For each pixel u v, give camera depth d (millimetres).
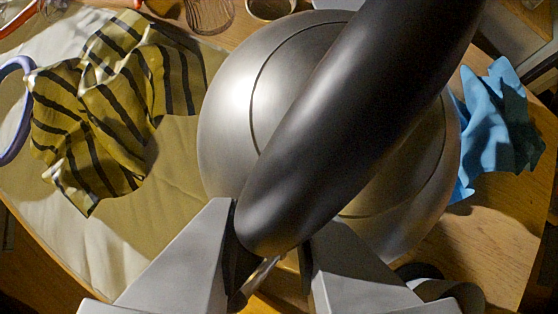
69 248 306
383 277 66
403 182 131
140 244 311
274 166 58
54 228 310
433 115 135
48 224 311
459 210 320
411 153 129
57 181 266
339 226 89
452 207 321
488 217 318
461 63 358
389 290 61
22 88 348
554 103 1374
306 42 142
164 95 297
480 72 356
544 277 1153
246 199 68
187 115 319
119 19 357
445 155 140
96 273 302
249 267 118
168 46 319
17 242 1191
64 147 305
